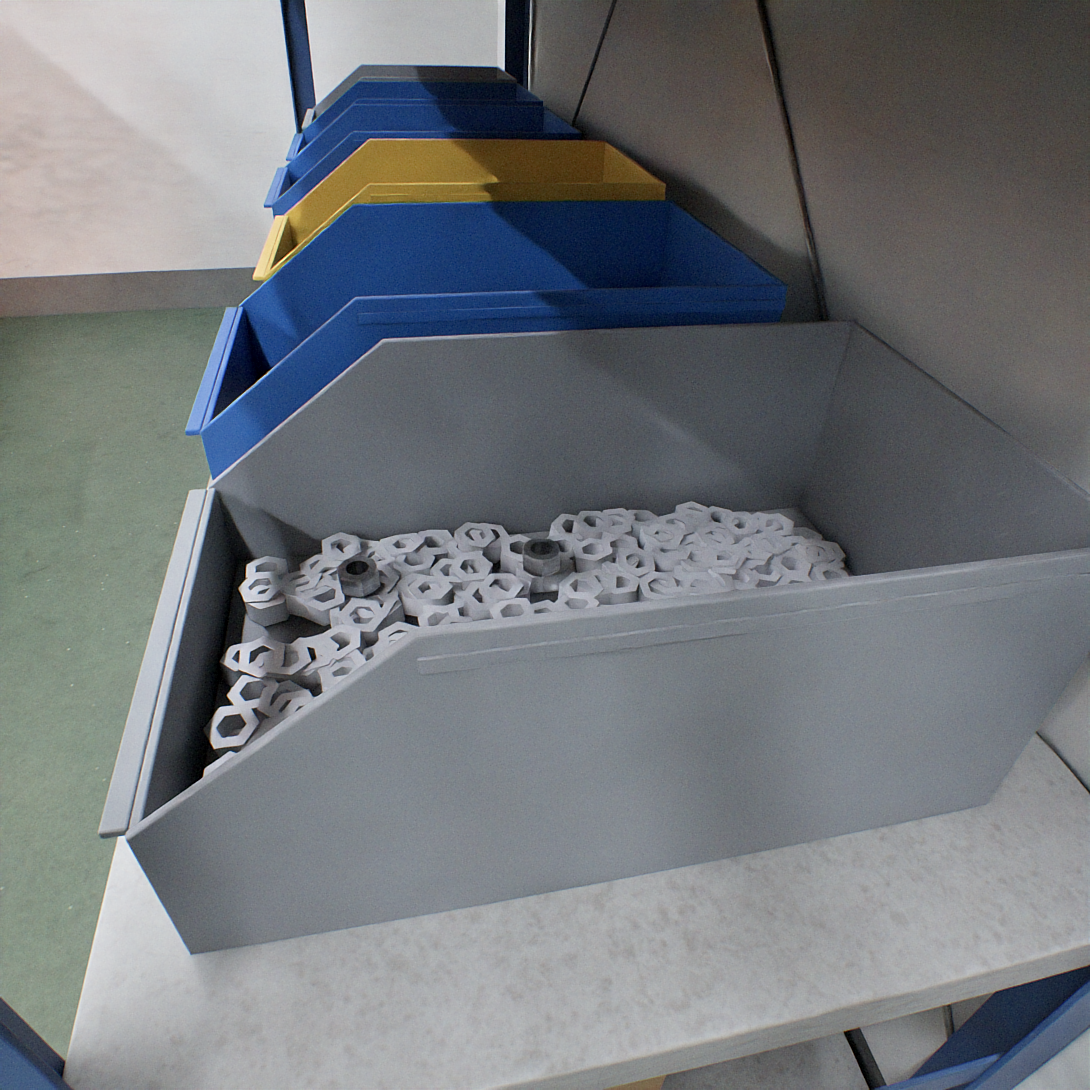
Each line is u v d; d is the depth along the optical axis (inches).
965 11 15.38
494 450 15.73
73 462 53.89
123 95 65.85
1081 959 11.82
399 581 14.68
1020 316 14.94
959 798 12.90
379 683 8.18
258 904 10.28
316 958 10.83
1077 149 13.24
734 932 11.40
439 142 30.00
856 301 20.26
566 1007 10.46
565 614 8.24
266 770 8.64
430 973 10.74
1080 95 13.04
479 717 8.86
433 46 68.61
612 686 9.04
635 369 15.28
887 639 9.65
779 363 15.91
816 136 21.26
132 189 70.49
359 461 15.21
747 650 9.17
